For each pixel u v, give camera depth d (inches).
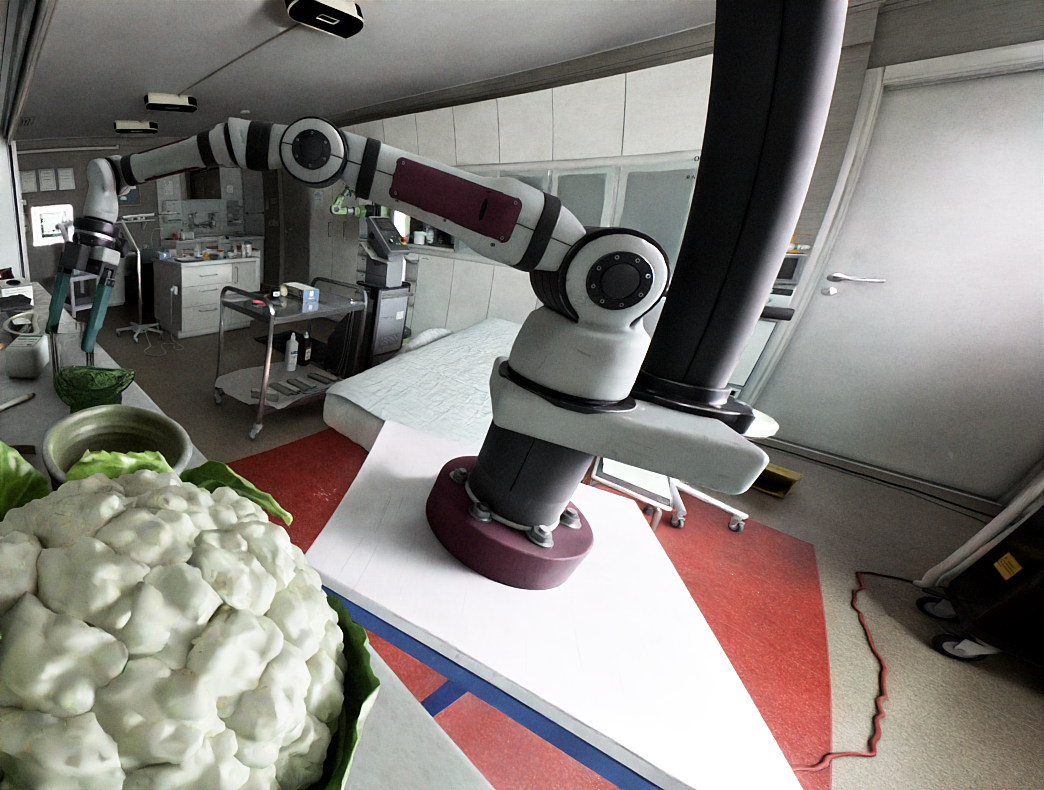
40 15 20.61
